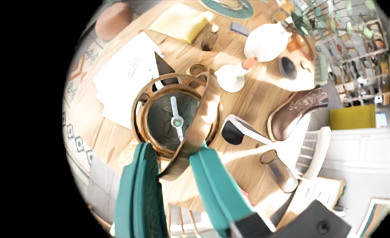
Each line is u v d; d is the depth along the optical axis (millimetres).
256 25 464
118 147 187
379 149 835
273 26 272
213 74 101
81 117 116
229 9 392
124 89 203
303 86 584
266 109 426
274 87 461
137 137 80
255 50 334
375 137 976
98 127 156
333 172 1380
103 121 167
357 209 667
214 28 245
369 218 400
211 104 71
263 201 383
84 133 120
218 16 367
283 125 368
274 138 380
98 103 159
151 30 243
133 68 215
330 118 2486
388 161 607
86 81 126
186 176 271
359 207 660
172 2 271
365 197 676
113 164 169
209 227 386
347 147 1387
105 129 169
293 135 493
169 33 270
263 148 403
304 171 1757
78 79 332
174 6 273
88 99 135
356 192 851
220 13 367
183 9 291
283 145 455
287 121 378
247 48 361
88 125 133
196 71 315
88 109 135
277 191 422
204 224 710
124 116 202
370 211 461
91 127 140
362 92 2560
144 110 77
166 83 175
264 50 321
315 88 385
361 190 799
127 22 540
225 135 328
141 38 220
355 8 1008
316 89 381
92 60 435
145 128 81
